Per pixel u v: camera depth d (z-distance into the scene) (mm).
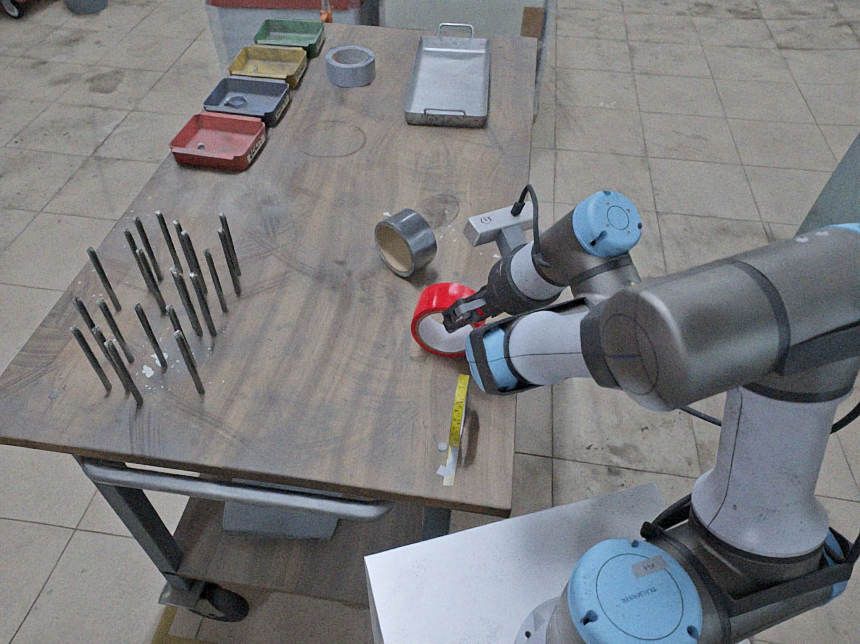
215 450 778
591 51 3482
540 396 1898
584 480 1710
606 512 703
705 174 2692
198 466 770
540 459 1753
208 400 829
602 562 456
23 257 2305
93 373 858
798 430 403
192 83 3205
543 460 1751
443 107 1346
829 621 1478
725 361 334
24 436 791
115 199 2546
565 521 695
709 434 1813
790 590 456
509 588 646
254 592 1505
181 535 1287
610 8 3883
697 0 3964
